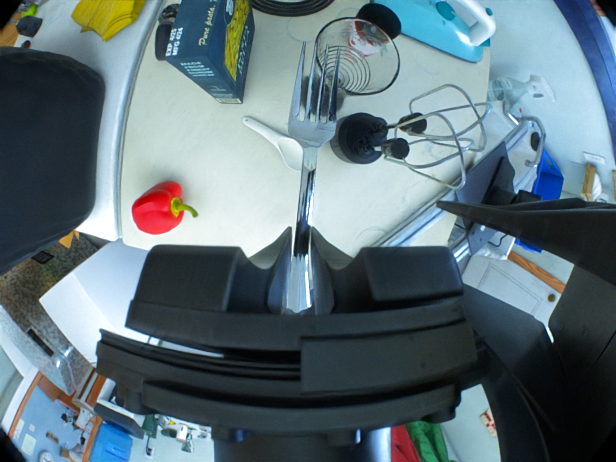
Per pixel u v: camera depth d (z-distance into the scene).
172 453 0.799
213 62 0.130
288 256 0.122
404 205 0.389
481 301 0.073
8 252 0.087
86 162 0.232
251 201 0.346
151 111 0.265
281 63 0.275
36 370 0.570
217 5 0.098
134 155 0.284
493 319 0.061
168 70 0.246
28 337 0.370
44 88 0.092
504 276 1.362
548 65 0.208
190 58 0.114
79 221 0.244
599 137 0.227
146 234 0.333
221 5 0.101
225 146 0.309
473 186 0.358
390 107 0.322
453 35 0.228
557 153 0.550
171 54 0.107
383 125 0.227
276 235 0.372
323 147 0.332
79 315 0.494
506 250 0.677
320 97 0.108
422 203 0.393
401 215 0.395
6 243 0.083
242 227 0.358
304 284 0.156
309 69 0.285
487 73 0.309
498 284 1.405
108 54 0.200
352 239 0.397
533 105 0.404
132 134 0.271
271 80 0.284
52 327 0.544
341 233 0.389
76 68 0.136
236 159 0.319
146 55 0.225
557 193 0.712
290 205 0.358
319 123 0.116
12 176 0.084
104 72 0.212
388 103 0.319
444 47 0.267
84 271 0.493
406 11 0.209
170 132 0.285
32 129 0.098
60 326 0.496
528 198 0.251
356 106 0.315
